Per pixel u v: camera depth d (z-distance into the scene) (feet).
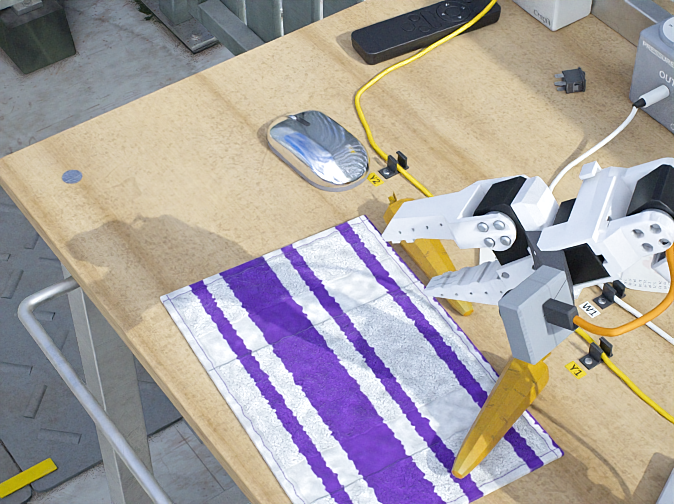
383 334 3.709
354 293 3.807
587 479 3.410
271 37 8.190
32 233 7.651
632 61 4.481
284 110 4.337
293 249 3.920
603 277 2.468
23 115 8.362
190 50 8.733
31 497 6.532
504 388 3.473
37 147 4.235
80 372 7.009
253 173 4.148
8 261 7.526
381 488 3.383
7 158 4.203
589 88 4.394
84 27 8.928
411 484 3.390
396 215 2.704
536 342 2.365
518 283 2.615
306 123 4.175
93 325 4.484
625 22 4.521
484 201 2.596
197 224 4.008
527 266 2.583
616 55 4.502
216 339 3.703
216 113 4.331
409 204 2.721
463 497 3.363
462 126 4.279
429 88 4.401
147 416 6.822
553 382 3.612
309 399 3.566
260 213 4.036
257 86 4.416
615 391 3.590
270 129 4.209
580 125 4.277
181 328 3.729
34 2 8.557
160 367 3.658
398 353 3.664
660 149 4.202
